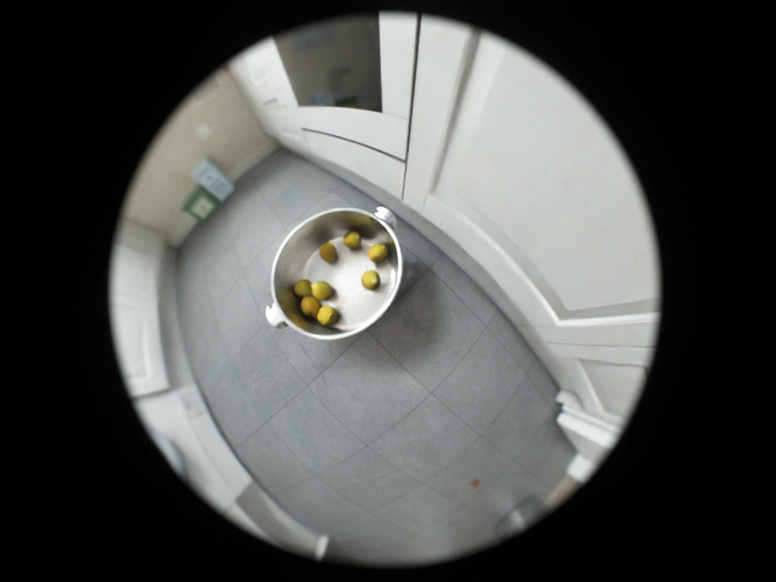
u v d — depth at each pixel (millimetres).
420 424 348
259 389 373
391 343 417
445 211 277
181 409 209
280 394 373
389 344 416
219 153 483
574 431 178
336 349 414
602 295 94
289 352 411
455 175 194
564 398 285
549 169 84
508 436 306
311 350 413
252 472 258
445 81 79
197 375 365
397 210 513
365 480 287
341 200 559
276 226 542
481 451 301
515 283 249
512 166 117
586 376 161
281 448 313
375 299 446
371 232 444
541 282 193
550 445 257
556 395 323
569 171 67
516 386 358
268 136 661
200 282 491
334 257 456
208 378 367
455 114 114
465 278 461
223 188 613
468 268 443
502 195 159
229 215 602
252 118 470
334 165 551
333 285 460
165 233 449
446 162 190
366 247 491
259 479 251
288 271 393
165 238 465
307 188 597
